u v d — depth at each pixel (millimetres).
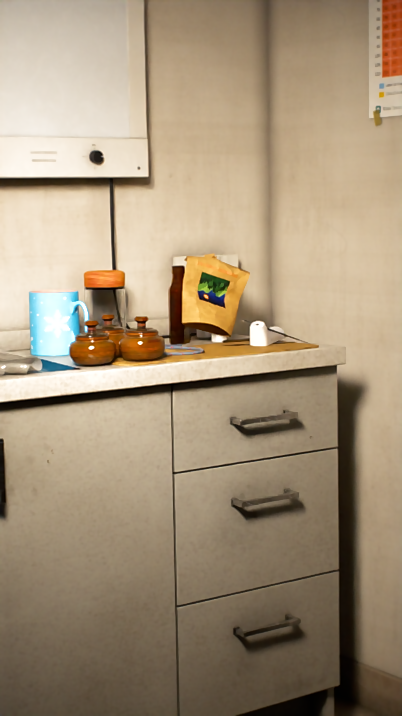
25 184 2693
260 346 2651
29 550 2307
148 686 2474
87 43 2678
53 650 2350
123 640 2434
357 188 2818
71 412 2334
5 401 2231
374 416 2830
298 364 2591
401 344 2748
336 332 2907
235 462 2552
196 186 2936
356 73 2793
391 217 2743
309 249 2958
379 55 2730
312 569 2686
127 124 2746
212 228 2969
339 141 2851
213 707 2567
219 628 2560
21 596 2305
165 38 2860
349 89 2814
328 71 2862
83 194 2773
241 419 2518
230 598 2570
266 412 2586
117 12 2712
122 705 2444
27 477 2294
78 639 2378
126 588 2429
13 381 2236
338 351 2648
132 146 2752
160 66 2858
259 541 2601
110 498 2395
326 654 2725
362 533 2890
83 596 2377
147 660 2469
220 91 2953
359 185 2812
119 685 2437
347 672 2955
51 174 2649
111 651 2421
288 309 3033
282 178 3013
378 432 2824
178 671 2514
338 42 2830
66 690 2372
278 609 2642
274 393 2594
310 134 2925
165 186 2889
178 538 2488
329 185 2888
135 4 2735
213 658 2557
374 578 2870
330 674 2736
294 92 2957
